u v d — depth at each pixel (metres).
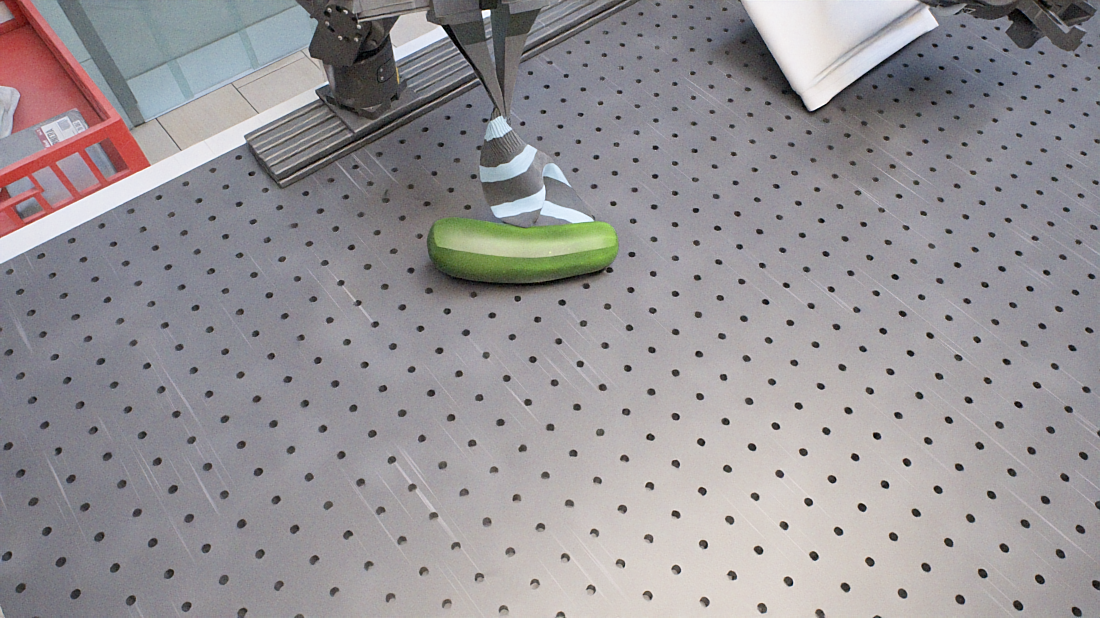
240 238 0.615
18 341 0.560
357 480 0.504
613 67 0.737
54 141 1.227
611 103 0.709
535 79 0.726
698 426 0.527
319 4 0.567
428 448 0.516
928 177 0.660
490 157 0.554
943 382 0.548
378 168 0.660
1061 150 0.680
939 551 0.481
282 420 0.526
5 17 1.455
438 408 0.533
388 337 0.565
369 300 0.583
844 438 0.523
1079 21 0.636
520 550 0.479
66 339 0.561
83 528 0.484
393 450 0.515
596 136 0.684
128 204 0.634
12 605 0.457
